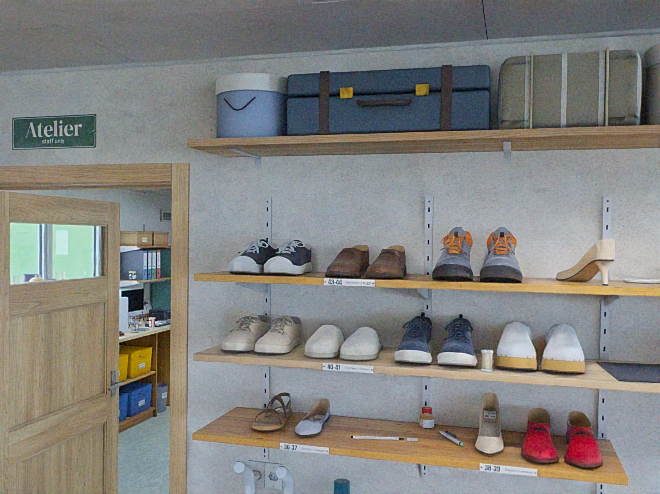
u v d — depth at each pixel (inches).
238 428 77.00
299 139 73.51
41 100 95.23
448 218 79.78
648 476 74.22
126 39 79.77
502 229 72.29
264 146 76.34
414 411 81.28
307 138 73.25
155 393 264.75
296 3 66.53
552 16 69.58
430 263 79.91
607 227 74.44
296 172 84.92
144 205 300.46
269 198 85.39
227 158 87.50
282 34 76.86
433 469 80.76
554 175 76.42
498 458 67.65
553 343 67.16
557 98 66.99
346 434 75.22
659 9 67.05
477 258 78.93
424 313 78.89
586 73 66.23
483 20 70.89
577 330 76.01
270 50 83.52
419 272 80.84
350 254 74.06
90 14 70.82
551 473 64.42
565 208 76.15
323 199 84.00
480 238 78.80
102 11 69.81
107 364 138.17
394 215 81.56
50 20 73.01
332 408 84.12
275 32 76.15
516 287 65.03
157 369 282.92
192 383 89.42
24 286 113.68
